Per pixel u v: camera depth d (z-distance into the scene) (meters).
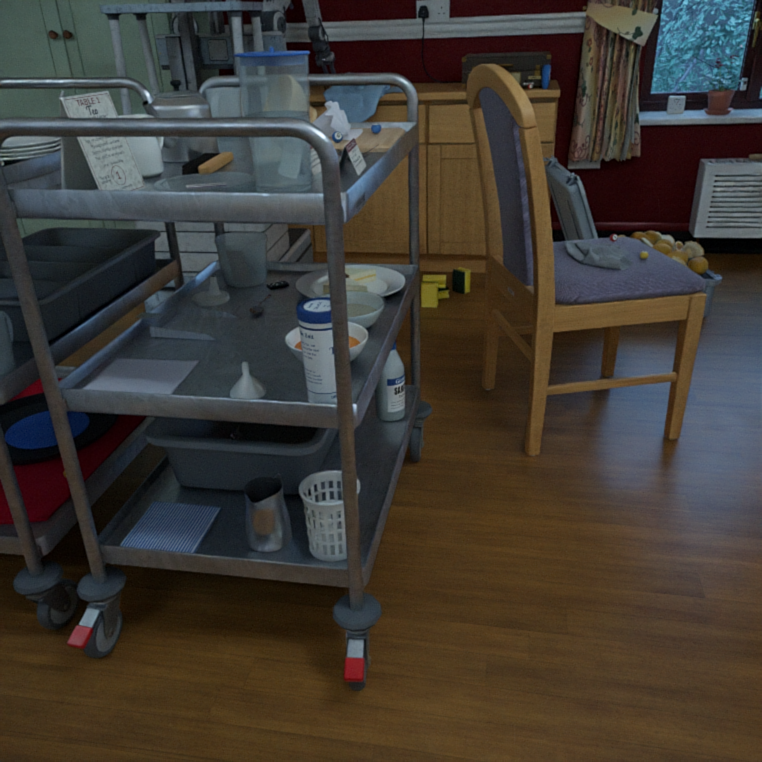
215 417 1.205
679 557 1.633
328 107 1.508
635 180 3.550
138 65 3.257
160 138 1.309
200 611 1.530
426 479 1.934
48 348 1.189
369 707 1.305
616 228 3.655
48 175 1.201
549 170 2.974
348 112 3.155
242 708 1.313
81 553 1.712
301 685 1.353
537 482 1.906
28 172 1.317
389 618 1.494
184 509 1.502
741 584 1.554
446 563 1.637
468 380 2.449
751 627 1.448
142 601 1.563
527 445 2.006
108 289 1.656
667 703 1.297
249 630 1.478
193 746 1.250
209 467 1.533
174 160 1.387
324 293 1.646
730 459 1.977
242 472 1.524
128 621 1.513
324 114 1.531
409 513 1.805
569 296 1.829
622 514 1.776
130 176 1.155
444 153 3.197
